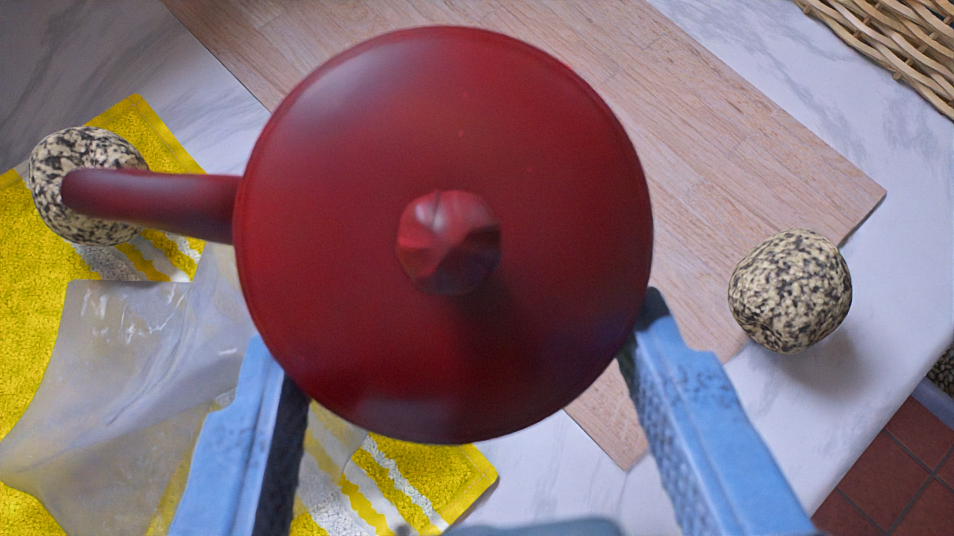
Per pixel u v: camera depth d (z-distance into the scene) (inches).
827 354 15.14
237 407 5.55
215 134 16.43
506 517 13.57
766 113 17.30
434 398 5.67
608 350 5.85
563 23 18.04
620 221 5.67
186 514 4.75
